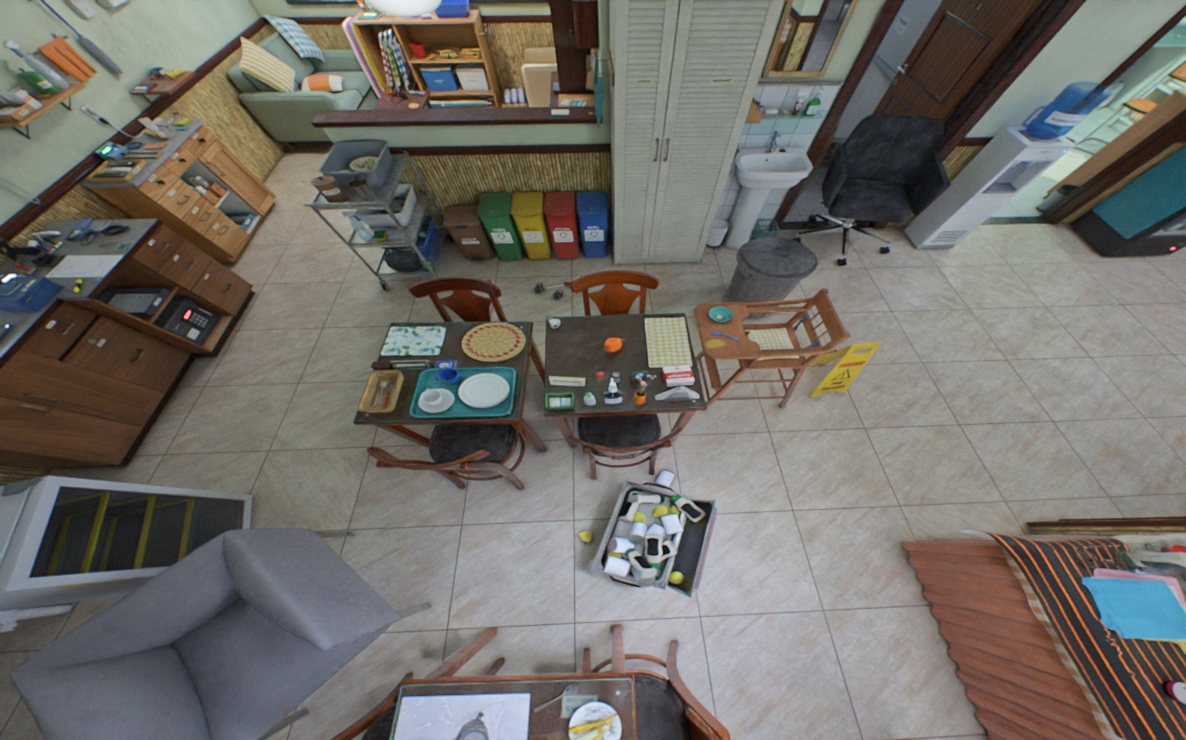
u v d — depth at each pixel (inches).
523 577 75.56
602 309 83.66
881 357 104.49
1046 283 120.05
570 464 87.91
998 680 60.53
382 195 90.83
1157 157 111.73
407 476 86.22
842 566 76.91
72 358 77.64
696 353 104.88
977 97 95.09
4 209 82.20
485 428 72.22
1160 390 99.35
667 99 76.63
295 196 142.32
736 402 96.79
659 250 117.20
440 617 71.92
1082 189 125.63
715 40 67.00
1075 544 51.77
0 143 82.21
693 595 74.06
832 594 74.28
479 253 121.74
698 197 98.84
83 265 80.78
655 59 69.40
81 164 94.51
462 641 69.96
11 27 84.82
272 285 117.80
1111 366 103.30
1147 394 98.68
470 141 98.70
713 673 67.67
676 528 70.40
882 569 76.66
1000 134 99.55
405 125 93.28
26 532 49.28
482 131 96.38
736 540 79.40
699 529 73.24
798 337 108.04
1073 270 123.26
